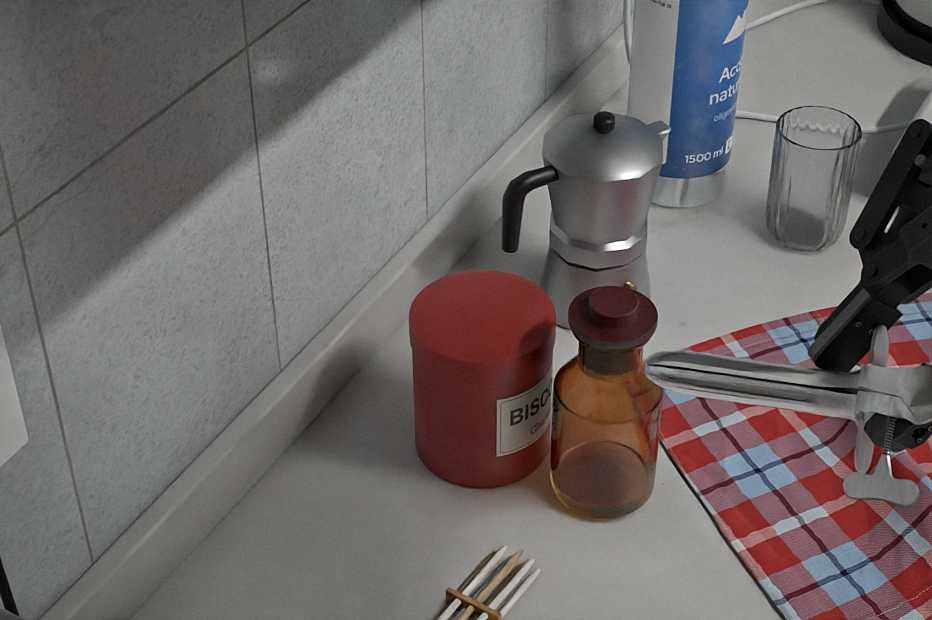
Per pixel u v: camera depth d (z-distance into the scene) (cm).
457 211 123.8
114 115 84.4
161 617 98.6
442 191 123.7
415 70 113.5
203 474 101.3
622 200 112.7
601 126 112.4
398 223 118.5
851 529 103.6
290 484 107.6
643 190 113.2
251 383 106.2
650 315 97.5
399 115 113.4
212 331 99.8
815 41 154.3
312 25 99.3
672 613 98.7
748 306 122.3
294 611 98.9
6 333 81.9
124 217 87.9
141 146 87.4
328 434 111.4
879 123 142.7
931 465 108.2
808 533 103.4
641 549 102.8
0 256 79.6
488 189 127.4
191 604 99.4
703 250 127.9
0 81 75.8
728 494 106.2
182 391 98.8
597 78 141.5
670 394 114.0
